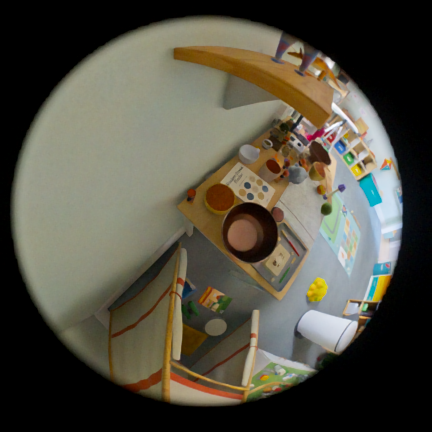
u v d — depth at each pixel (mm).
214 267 1136
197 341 828
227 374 356
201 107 228
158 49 74
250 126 517
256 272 470
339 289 1155
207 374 447
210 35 80
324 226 1394
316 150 691
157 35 53
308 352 830
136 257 642
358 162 1823
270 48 141
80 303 361
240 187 549
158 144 230
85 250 242
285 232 527
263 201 544
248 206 467
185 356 819
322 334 604
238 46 118
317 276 1193
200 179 570
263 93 181
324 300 1100
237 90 210
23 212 62
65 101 51
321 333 624
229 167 589
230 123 372
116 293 796
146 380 169
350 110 1224
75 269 236
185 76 139
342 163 1969
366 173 1583
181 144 286
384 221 1631
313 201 597
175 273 714
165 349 269
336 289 1153
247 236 502
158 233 662
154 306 609
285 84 66
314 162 633
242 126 456
